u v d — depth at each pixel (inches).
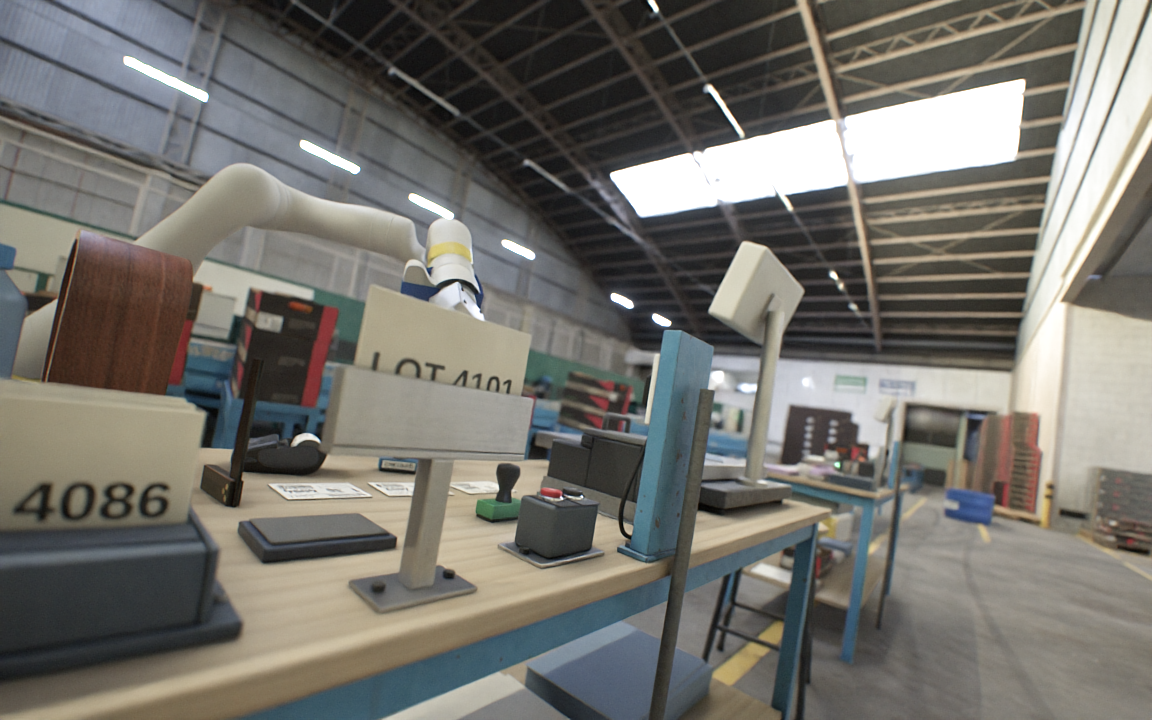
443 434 13.39
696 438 20.82
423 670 12.53
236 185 26.43
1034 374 521.34
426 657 11.43
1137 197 229.42
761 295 39.75
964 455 1010.35
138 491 9.57
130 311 18.28
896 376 891.51
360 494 22.59
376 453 11.89
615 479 28.06
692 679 43.19
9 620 6.92
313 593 12.03
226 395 78.13
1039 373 491.47
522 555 17.62
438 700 34.49
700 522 30.18
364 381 11.50
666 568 20.68
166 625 8.58
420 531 13.06
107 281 17.55
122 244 18.71
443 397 13.29
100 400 9.90
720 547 25.25
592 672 41.54
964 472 678.15
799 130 609.44
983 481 513.49
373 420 11.76
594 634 48.93
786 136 625.03
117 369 18.55
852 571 103.50
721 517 33.16
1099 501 320.57
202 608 9.04
